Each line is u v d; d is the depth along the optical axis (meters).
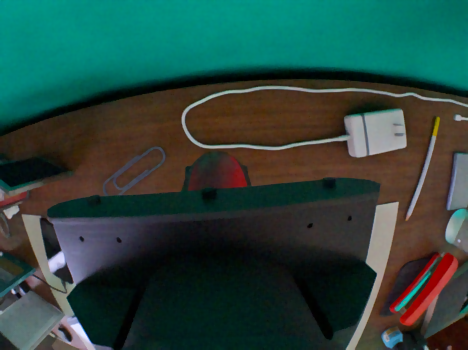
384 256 0.308
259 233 0.061
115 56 0.187
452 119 0.254
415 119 0.264
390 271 0.317
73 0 0.080
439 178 0.277
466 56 0.129
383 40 0.162
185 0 0.114
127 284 0.062
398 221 0.298
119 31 0.138
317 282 0.062
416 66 0.215
